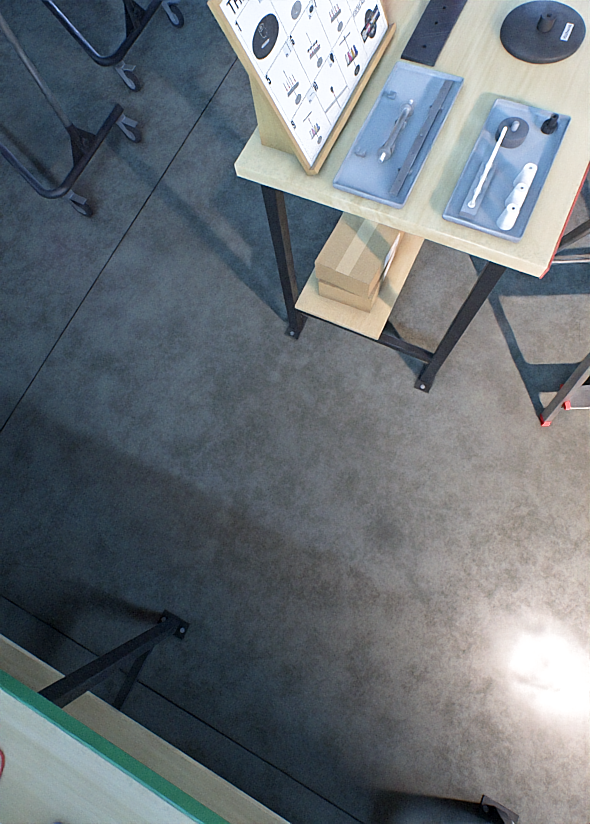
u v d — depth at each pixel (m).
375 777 1.352
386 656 1.434
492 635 1.420
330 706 1.412
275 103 0.792
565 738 1.332
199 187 1.994
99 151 2.106
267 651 1.472
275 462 1.634
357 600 1.486
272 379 1.719
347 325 1.512
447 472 1.566
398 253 1.565
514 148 0.876
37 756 0.679
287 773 1.376
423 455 1.589
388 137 0.912
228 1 0.682
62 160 2.113
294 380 1.710
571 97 0.899
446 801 1.320
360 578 1.503
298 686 1.436
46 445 1.739
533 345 1.655
